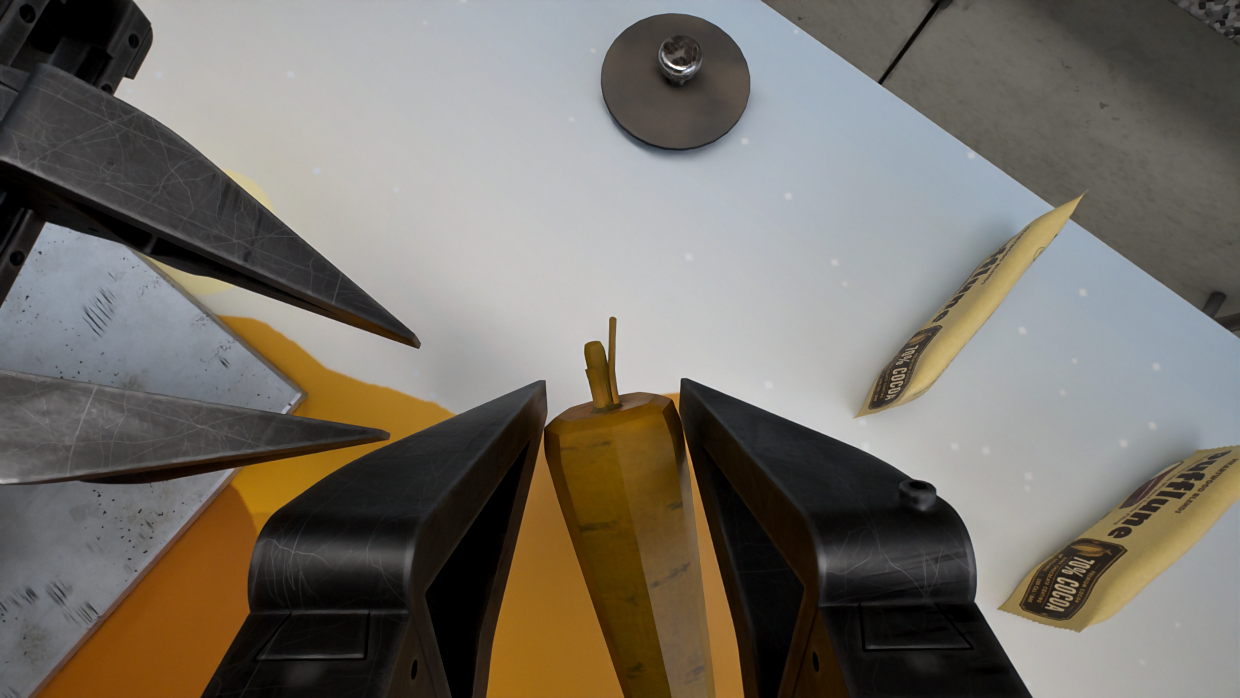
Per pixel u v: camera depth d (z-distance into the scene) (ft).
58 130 0.338
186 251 0.445
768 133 1.241
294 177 1.193
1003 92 1.583
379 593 0.227
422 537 0.236
